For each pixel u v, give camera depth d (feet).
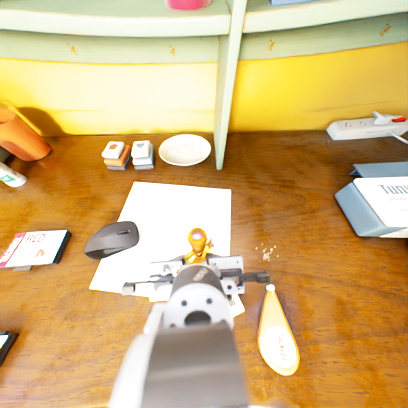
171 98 1.523
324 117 1.692
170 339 0.257
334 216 1.168
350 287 0.933
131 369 0.228
